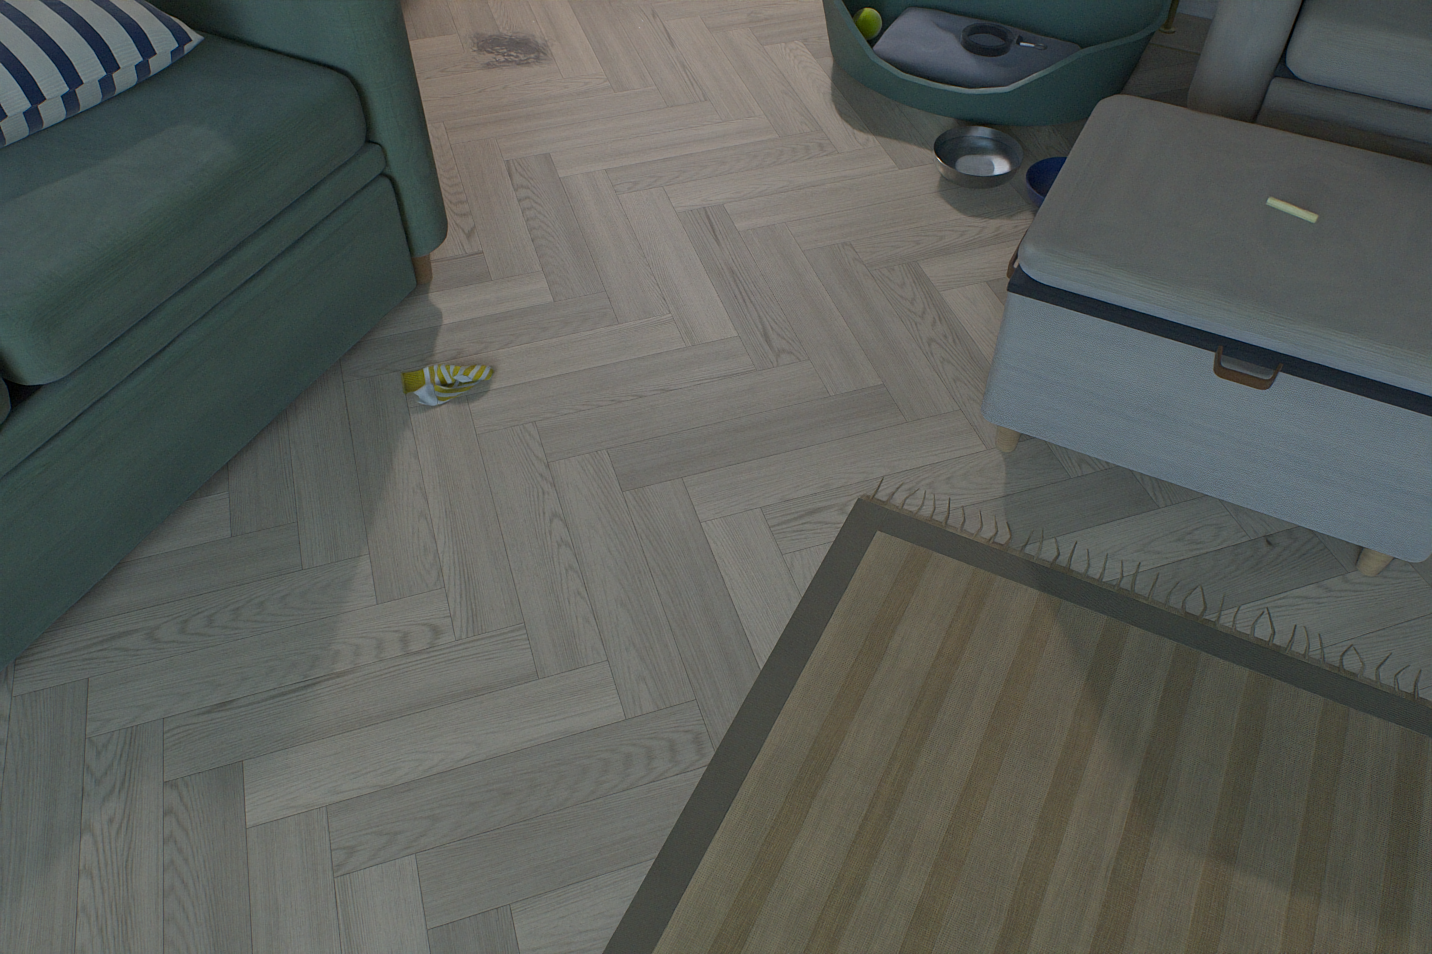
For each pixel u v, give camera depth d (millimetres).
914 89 2270
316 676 1440
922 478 1663
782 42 2533
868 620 1490
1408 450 1354
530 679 1437
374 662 1454
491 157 2228
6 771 1353
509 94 2386
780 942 1213
